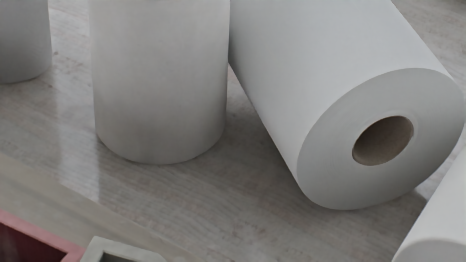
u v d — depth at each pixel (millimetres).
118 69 1040
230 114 1168
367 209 1070
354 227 1051
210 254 1015
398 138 1050
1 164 919
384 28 1023
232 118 1163
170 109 1061
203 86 1064
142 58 1022
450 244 862
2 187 898
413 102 1008
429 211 912
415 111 1016
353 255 1024
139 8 988
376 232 1048
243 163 1111
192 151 1106
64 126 1140
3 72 1177
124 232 867
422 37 1291
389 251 1030
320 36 1019
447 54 1268
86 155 1108
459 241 857
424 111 1021
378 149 1054
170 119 1068
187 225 1042
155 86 1041
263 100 1051
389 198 1078
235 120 1161
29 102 1166
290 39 1036
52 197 893
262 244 1028
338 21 1027
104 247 690
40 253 782
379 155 1049
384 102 993
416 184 1081
